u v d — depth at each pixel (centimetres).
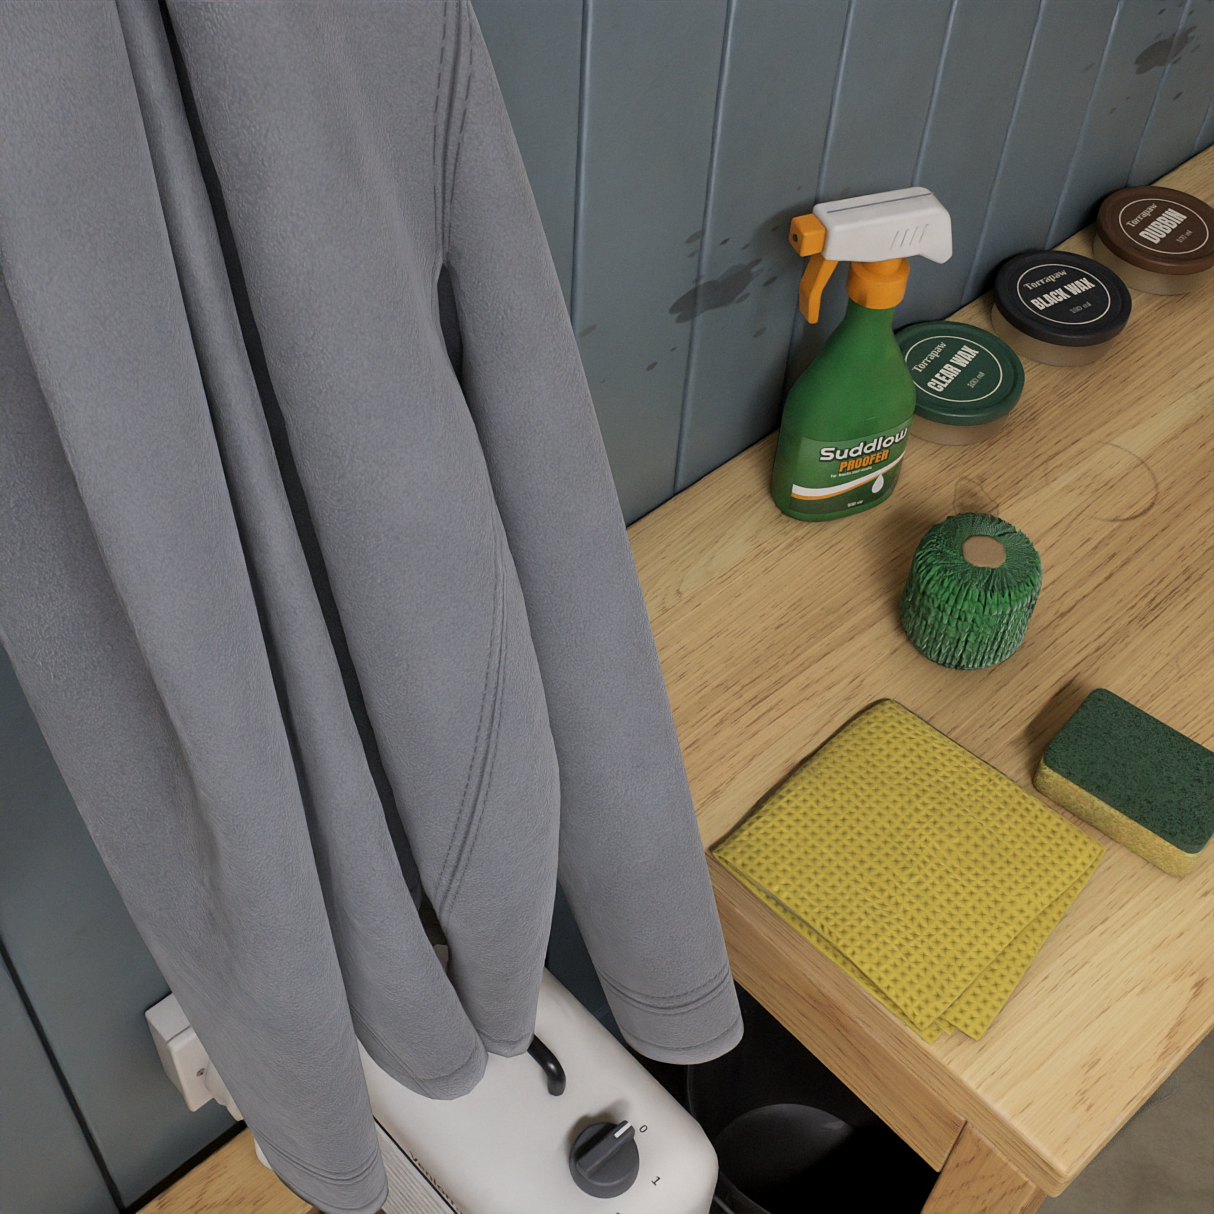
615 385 94.8
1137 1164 163.4
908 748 93.5
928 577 94.9
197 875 61.0
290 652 55.8
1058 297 116.8
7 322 50.4
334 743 57.6
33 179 41.8
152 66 46.8
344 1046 65.5
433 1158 93.5
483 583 55.8
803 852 88.8
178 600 48.7
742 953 93.6
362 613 55.2
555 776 64.0
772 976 92.2
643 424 99.5
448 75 50.3
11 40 40.5
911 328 113.7
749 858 88.3
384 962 63.7
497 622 57.2
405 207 52.3
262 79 45.0
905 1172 155.9
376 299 49.4
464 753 59.0
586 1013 98.4
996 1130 82.3
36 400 51.8
